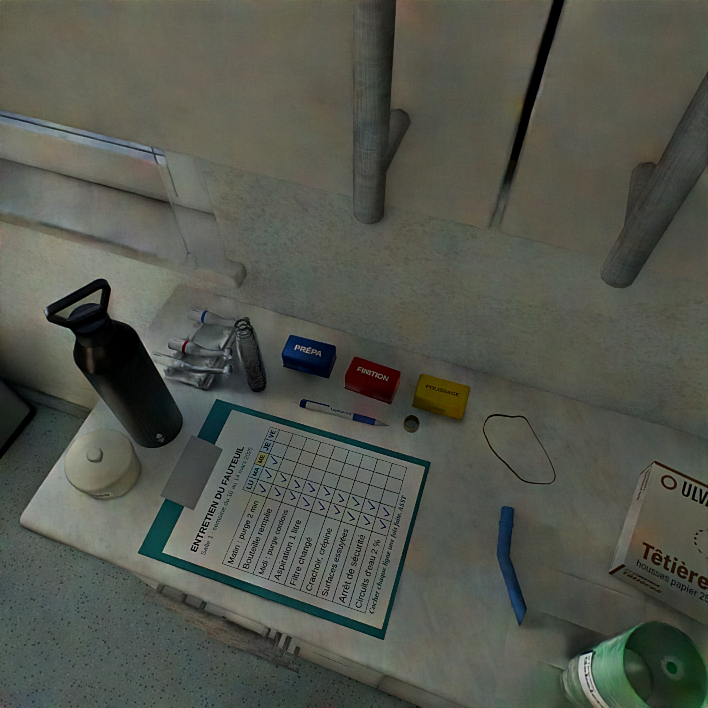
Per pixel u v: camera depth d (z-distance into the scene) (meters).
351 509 0.741
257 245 0.797
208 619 0.761
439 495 0.755
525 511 0.743
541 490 0.758
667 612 0.677
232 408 0.823
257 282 0.871
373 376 0.815
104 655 1.440
